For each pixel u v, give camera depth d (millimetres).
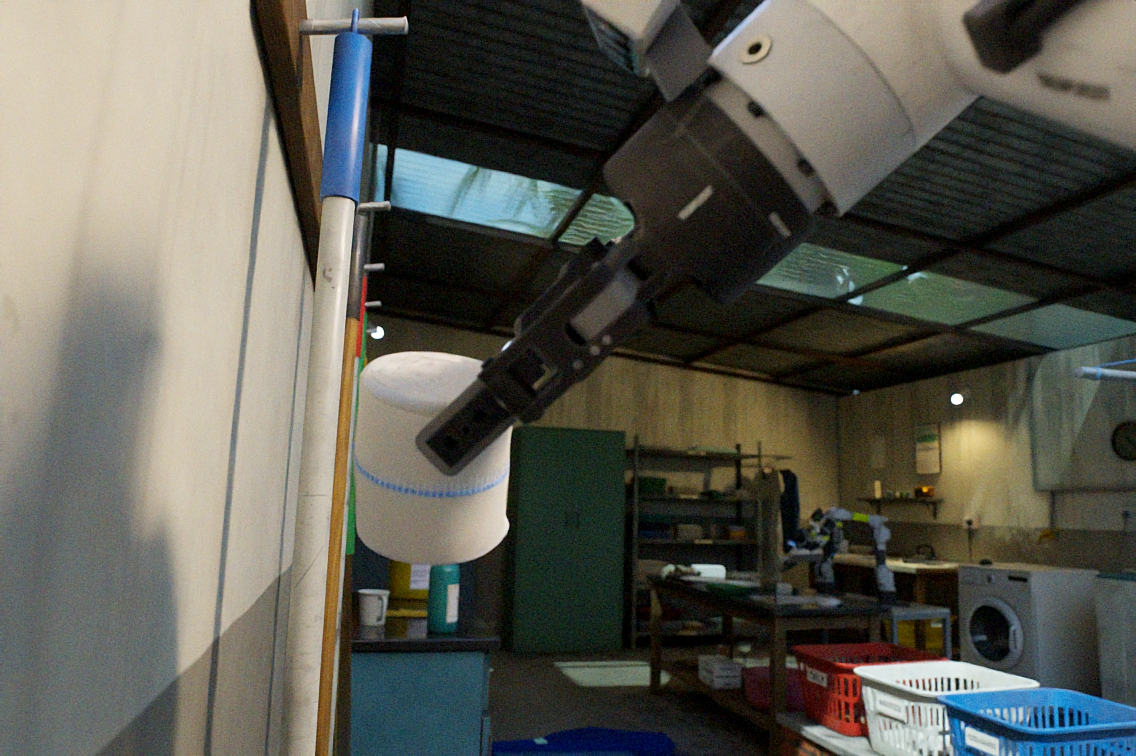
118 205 250
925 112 251
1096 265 3868
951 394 5989
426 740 1764
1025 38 185
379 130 3369
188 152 333
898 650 3345
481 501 320
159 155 291
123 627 286
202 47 342
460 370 340
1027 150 2870
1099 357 4745
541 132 3233
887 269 4270
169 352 328
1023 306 4521
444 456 285
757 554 6866
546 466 6135
